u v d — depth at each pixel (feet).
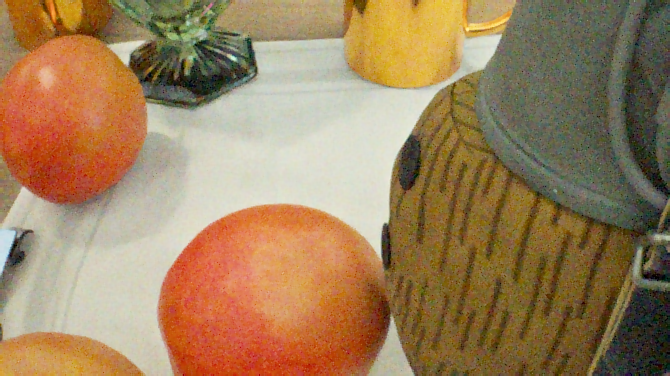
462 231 0.404
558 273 0.378
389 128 1.107
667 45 0.292
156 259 0.821
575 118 0.338
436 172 0.410
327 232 0.604
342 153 1.042
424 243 0.435
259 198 0.940
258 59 1.220
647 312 0.352
